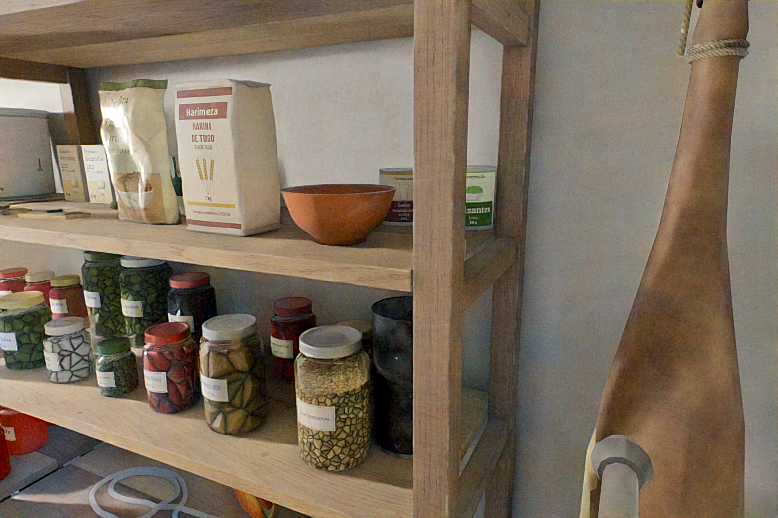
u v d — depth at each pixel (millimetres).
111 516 1009
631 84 678
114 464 1168
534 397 834
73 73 1102
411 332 640
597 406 792
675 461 425
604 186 719
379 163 866
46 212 834
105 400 850
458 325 498
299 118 917
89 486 1097
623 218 717
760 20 608
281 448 710
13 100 1266
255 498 984
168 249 619
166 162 735
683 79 652
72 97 1104
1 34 776
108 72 1103
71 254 1304
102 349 842
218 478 672
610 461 240
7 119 1055
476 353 863
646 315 459
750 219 654
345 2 593
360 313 951
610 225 726
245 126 628
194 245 606
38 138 1118
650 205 699
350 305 957
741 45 405
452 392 500
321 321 996
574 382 799
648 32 658
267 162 664
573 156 728
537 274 788
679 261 436
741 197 653
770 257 653
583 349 782
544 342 806
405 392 660
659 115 672
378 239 632
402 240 624
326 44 846
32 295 978
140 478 1118
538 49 718
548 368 813
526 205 755
